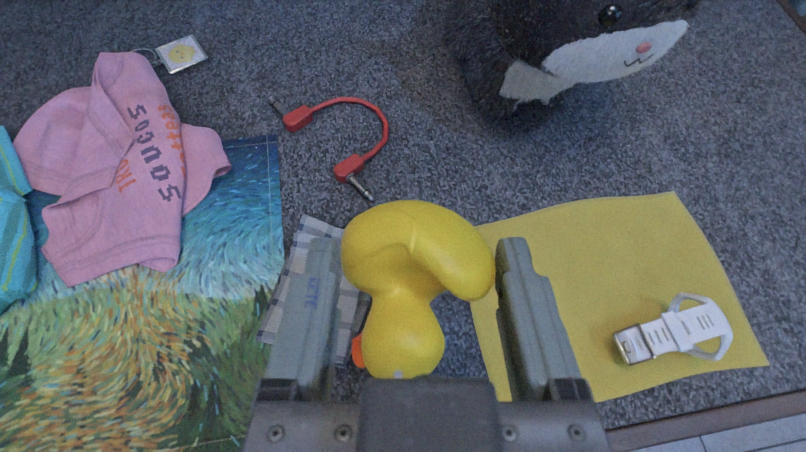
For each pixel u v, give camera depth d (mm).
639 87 467
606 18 266
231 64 457
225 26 482
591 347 339
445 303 350
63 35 465
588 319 349
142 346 324
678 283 366
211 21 484
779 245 387
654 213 396
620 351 324
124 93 408
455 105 444
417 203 191
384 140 414
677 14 272
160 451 294
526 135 431
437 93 451
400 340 180
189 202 378
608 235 384
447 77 461
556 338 147
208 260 357
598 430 114
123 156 371
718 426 317
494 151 420
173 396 310
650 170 418
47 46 457
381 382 102
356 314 326
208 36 474
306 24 489
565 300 355
